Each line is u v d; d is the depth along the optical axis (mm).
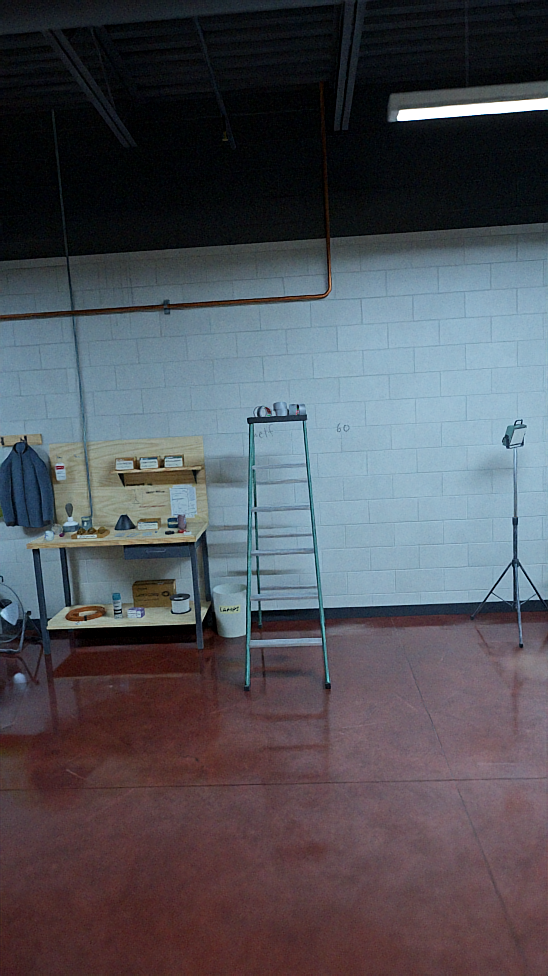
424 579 5180
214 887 2385
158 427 5101
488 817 2692
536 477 5014
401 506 5101
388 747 3275
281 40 4078
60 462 5162
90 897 2370
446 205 4749
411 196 4752
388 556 5166
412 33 4044
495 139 4666
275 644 4054
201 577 5269
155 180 4823
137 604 5121
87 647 4923
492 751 3185
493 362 4901
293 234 4833
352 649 4590
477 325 4866
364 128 4698
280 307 4917
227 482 5140
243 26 3921
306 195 4787
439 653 4432
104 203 4866
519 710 3579
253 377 5006
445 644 4586
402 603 5219
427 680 4022
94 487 5179
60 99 4633
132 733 3564
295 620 5272
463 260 4801
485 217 4748
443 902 2254
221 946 2122
